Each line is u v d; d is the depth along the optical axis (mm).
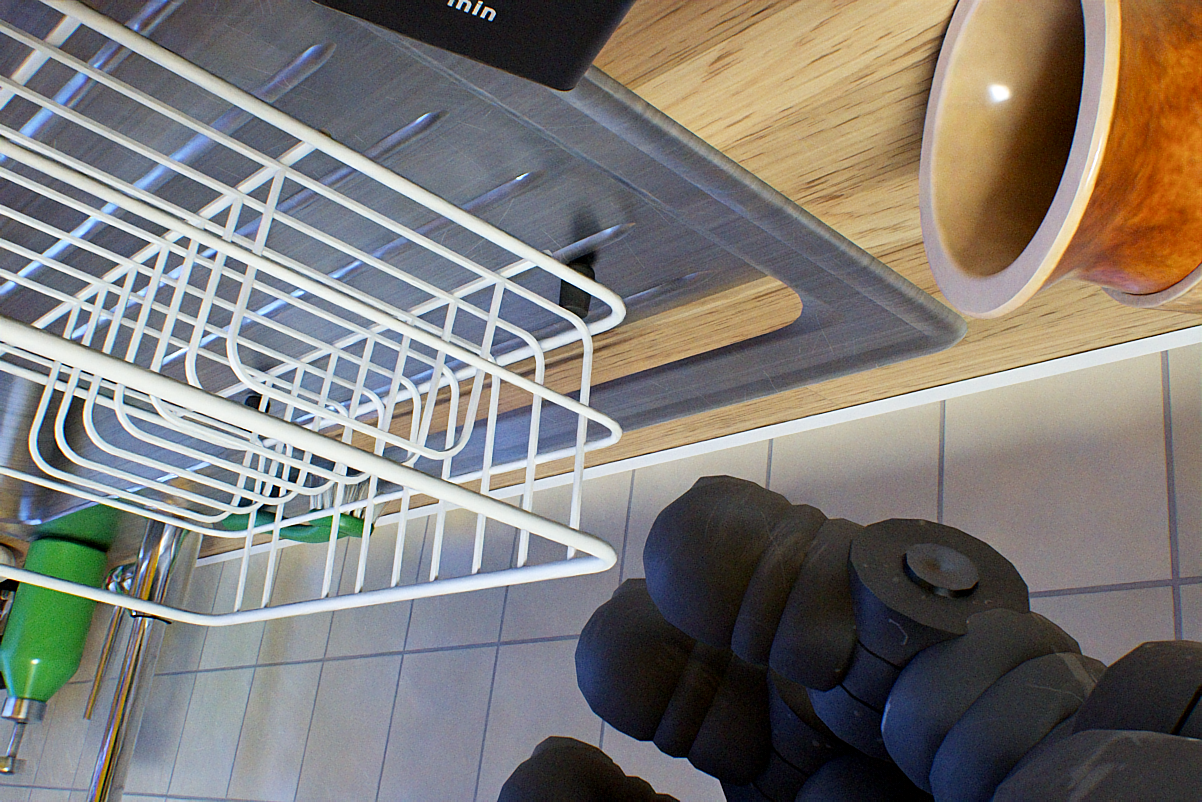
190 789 964
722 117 396
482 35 270
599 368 594
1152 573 465
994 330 507
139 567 914
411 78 404
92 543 1080
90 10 353
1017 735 72
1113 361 507
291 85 411
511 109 402
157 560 912
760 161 416
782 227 446
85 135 462
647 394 610
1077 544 491
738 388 588
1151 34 263
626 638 95
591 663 97
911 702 77
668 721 95
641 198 454
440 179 460
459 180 459
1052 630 78
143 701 891
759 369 566
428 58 382
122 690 887
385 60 396
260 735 913
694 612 84
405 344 514
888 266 470
